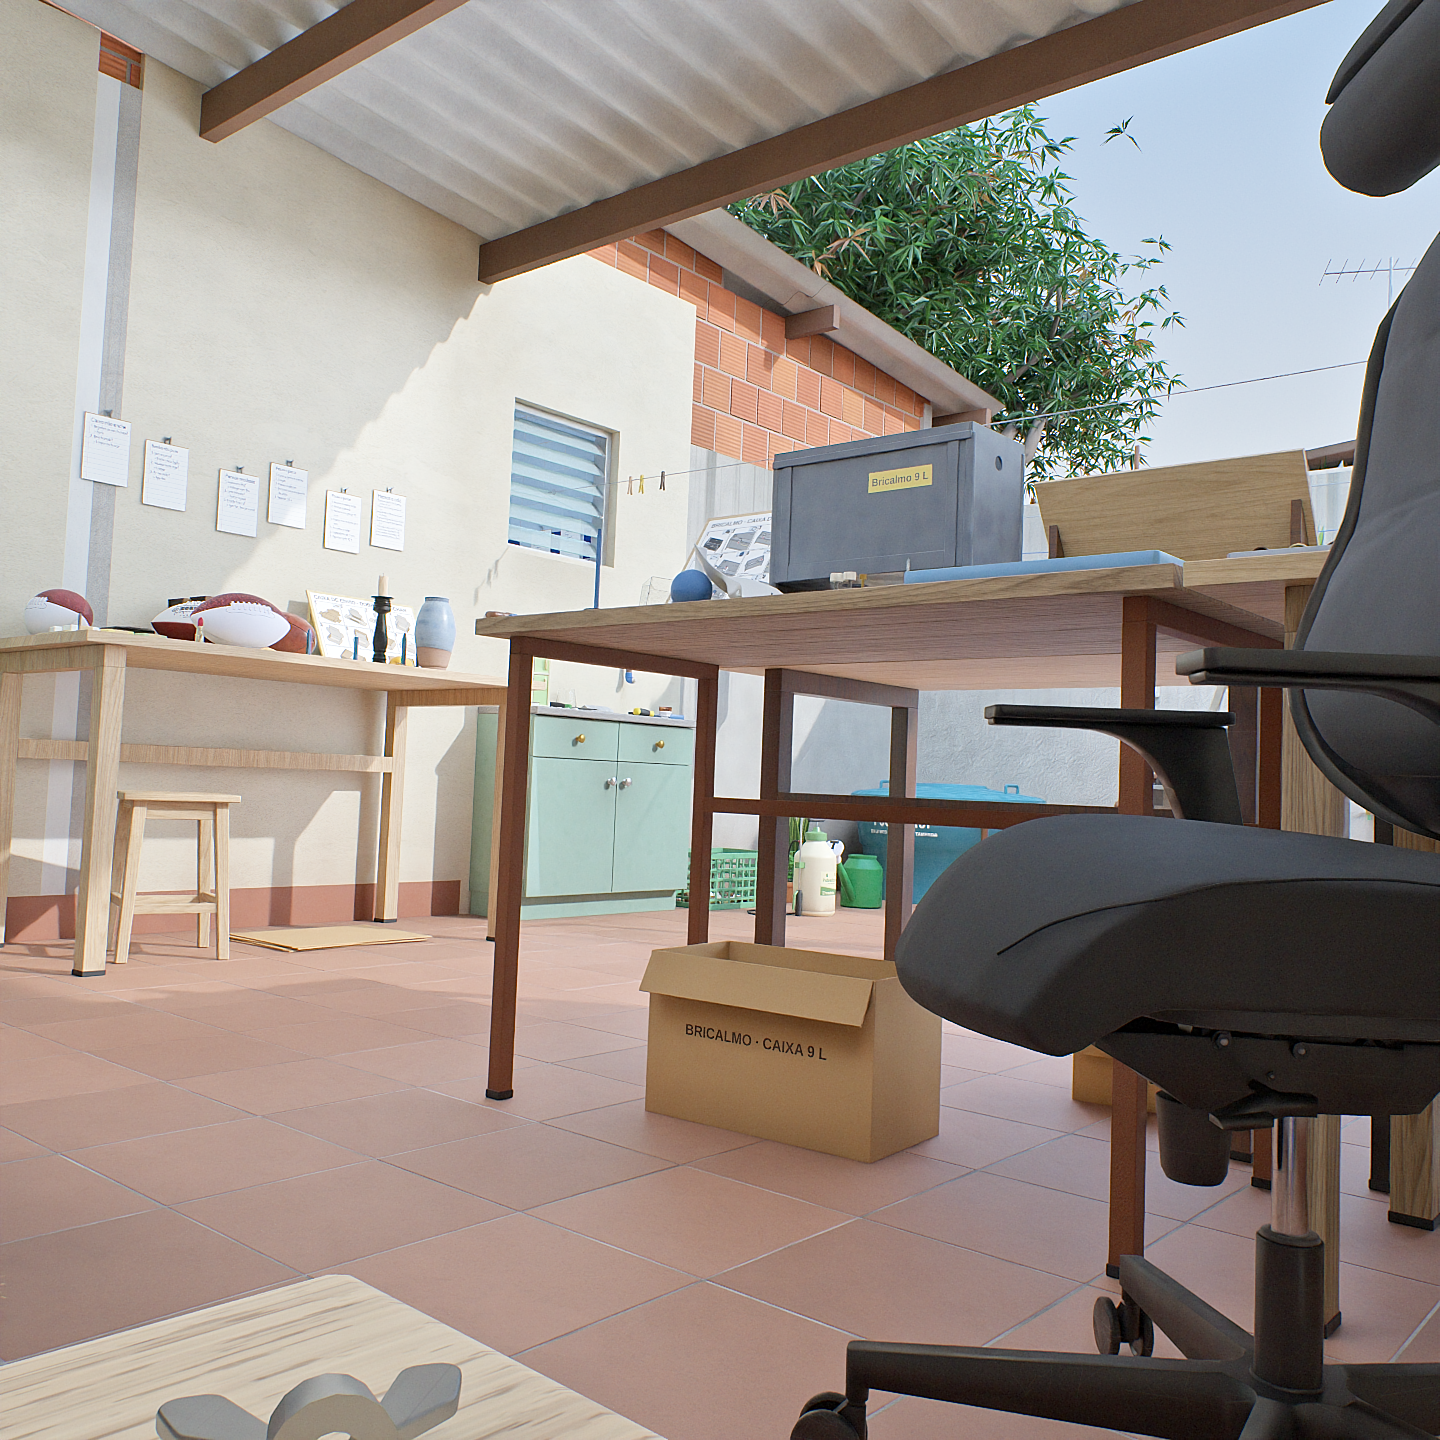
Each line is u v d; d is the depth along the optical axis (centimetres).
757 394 646.4
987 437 190.3
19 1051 237.4
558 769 493.9
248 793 432.8
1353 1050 89.5
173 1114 199.0
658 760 536.2
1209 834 85.8
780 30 370.5
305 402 450.1
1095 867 80.7
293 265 447.0
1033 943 78.0
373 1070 233.6
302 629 414.7
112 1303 128.9
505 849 218.9
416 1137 191.9
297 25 381.8
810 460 205.0
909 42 365.1
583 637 219.2
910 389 754.2
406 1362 18.8
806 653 230.4
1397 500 101.3
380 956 377.2
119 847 366.4
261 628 360.1
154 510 409.2
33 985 306.4
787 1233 157.1
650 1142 194.1
